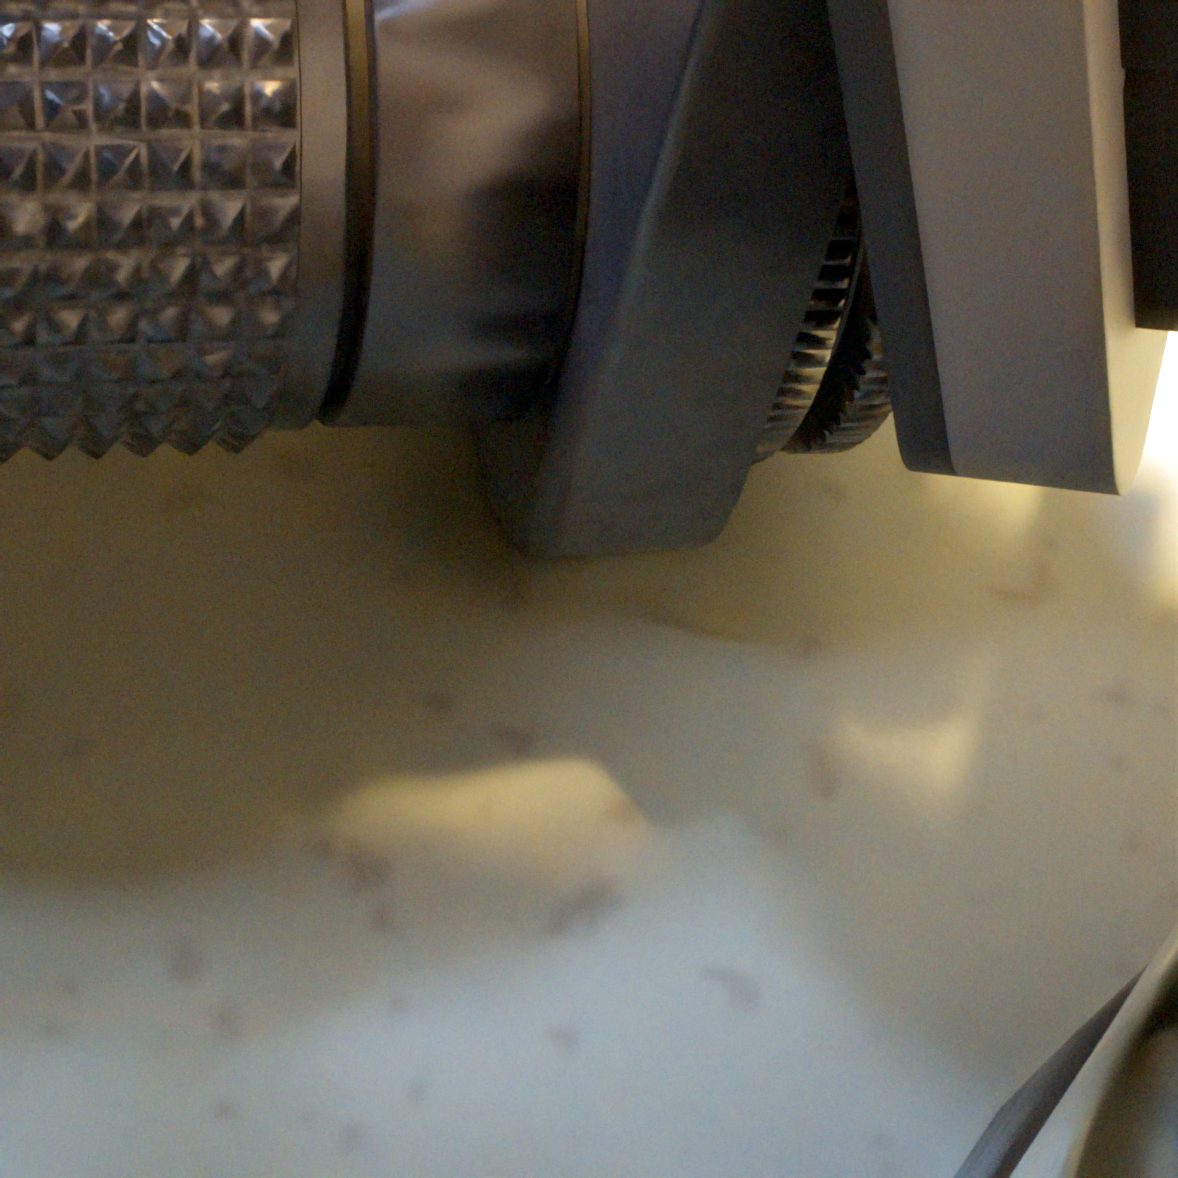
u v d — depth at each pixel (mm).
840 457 120
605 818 111
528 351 103
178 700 113
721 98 92
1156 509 119
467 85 98
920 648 115
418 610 116
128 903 108
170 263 97
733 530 118
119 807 111
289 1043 106
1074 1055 93
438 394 105
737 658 115
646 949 108
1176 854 111
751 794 112
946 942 109
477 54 98
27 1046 105
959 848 111
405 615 116
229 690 113
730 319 99
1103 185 86
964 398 94
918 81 83
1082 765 113
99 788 111
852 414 107
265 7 96
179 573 116
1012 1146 92
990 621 116
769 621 116
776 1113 105
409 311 101
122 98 95
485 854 110
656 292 97
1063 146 83
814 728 113
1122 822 112
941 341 92
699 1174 104
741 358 101
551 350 104
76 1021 106
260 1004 107
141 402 102
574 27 99
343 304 102
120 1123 104
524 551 112
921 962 108
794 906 109
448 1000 107
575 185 100
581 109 99
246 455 119
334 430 120
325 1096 105
